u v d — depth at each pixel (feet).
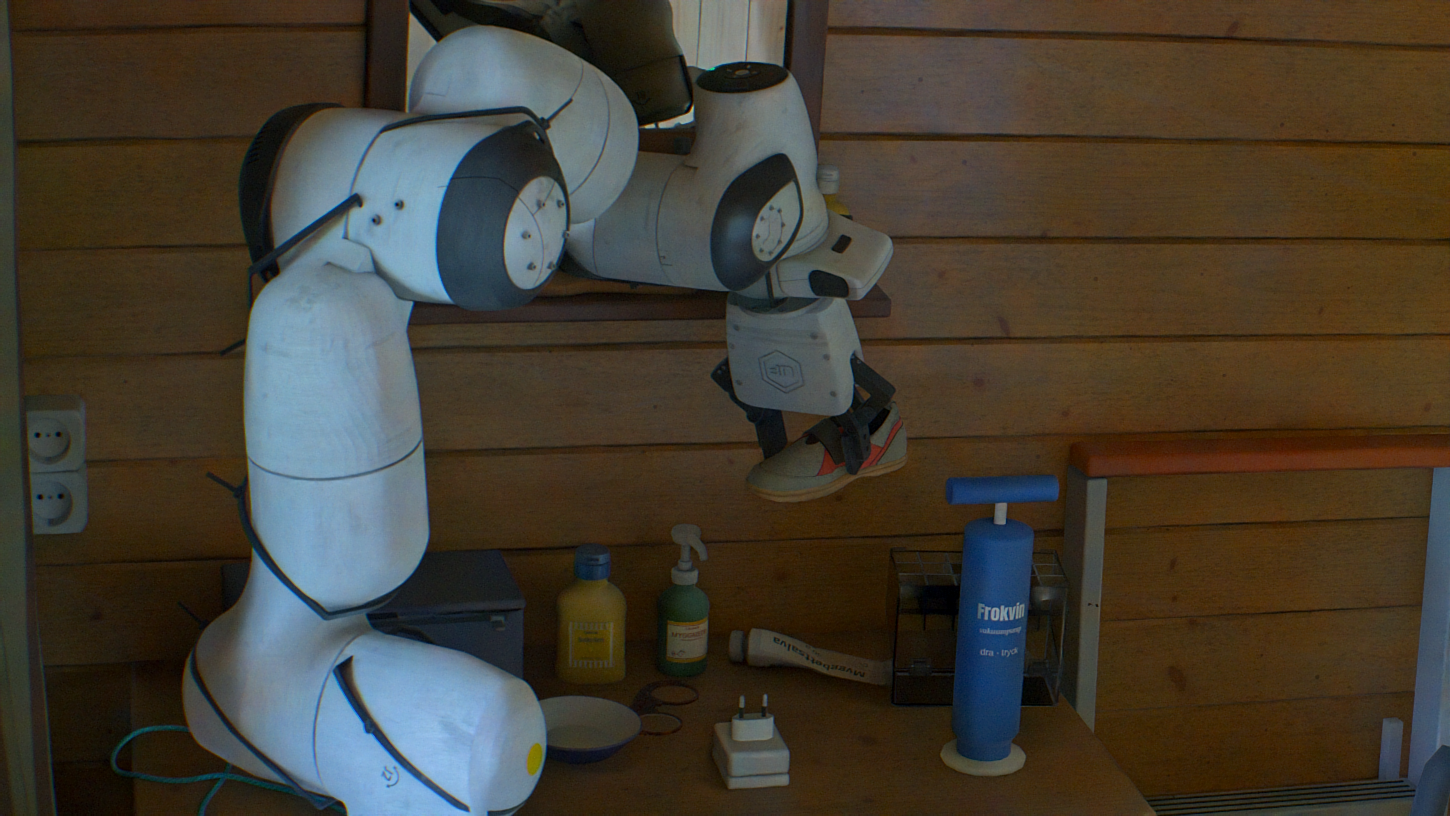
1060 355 8.461
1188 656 8.982
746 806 7.216
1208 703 9.070
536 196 5.194
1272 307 8.691
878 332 8.202
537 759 5.478
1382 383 8.935
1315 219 8.648
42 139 7.013
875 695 8.010
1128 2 8.169
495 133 5.235
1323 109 8.535
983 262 8.262
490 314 7.330
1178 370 8.635
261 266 5.124
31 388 7.214
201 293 7.339
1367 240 8.762
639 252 6.477
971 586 7.443
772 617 8.363
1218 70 8.355
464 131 5.241
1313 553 9.040
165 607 7.577
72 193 7.093
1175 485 8.763
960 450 8.433
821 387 7.076
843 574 8.411
